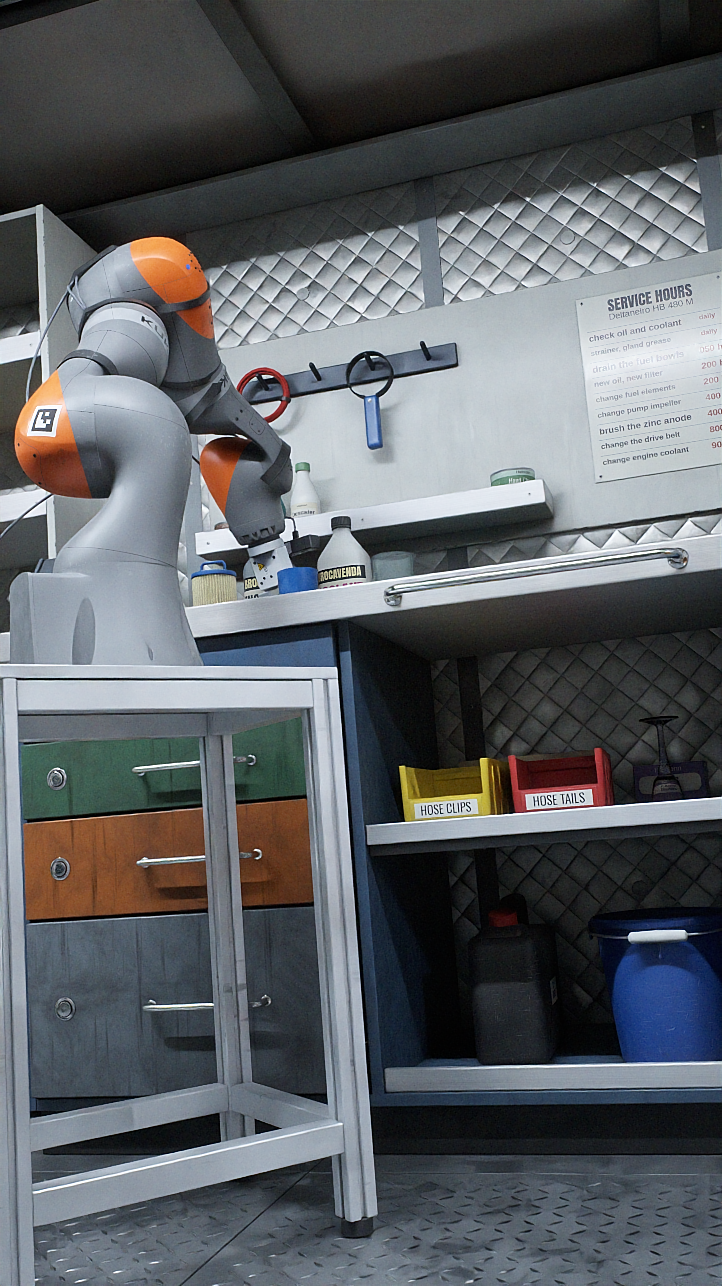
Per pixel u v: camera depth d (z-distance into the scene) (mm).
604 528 2438
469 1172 1722
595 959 2334
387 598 1864
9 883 1328
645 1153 1741
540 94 2433
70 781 2035
